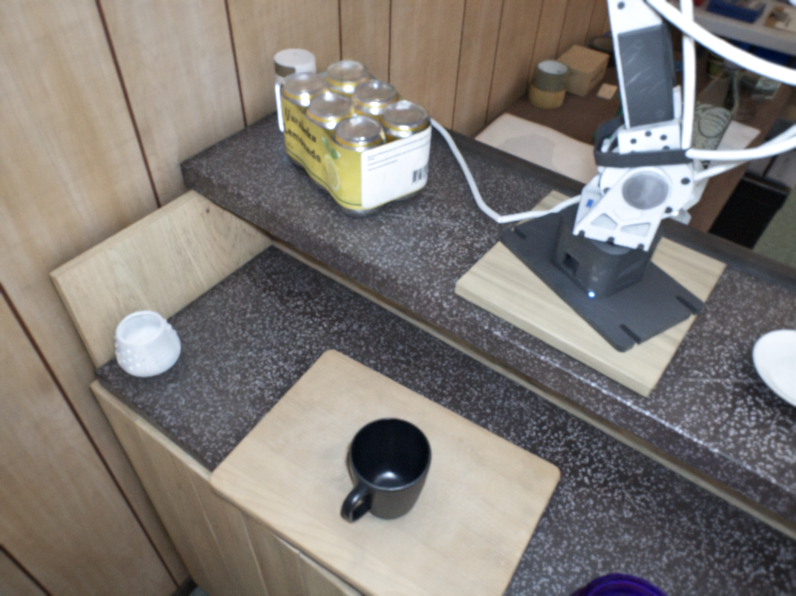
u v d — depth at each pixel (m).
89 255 0.797
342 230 0.790
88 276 0.800
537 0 1.610
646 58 0.514
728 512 0.768
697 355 0.668
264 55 0.928
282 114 0.831
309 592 0.821
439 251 0.769
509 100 1.752
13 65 0.651
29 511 0.953
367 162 0.741
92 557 1.131
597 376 0.642
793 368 0.650
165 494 1.035
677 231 0.804
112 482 1.082
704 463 0.604
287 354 0.914
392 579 0.674
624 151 0.572
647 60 0.515
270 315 0.966
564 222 0.673
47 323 0.827
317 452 0.778
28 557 0.996
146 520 1.218
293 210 0.814
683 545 0.737
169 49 0.793
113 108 0.766
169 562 1.361
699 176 0.639
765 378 0.617
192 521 1.029
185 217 0.892
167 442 0.843
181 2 0.777
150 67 0.782
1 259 0.735
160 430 0.839
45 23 0.658
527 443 0.825
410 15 1.185
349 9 1.036
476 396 0.875
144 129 0.815
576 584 0.700
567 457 0.813
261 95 0.960
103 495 1.078
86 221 0.806
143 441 0.904
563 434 0.837
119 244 0.818
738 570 0.719
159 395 0.854
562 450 0.820
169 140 0.856
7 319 0.776
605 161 0.589
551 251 0.733
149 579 1.325
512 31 1.572
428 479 0.759
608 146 0.628
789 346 0.662
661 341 0.654
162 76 0.802
